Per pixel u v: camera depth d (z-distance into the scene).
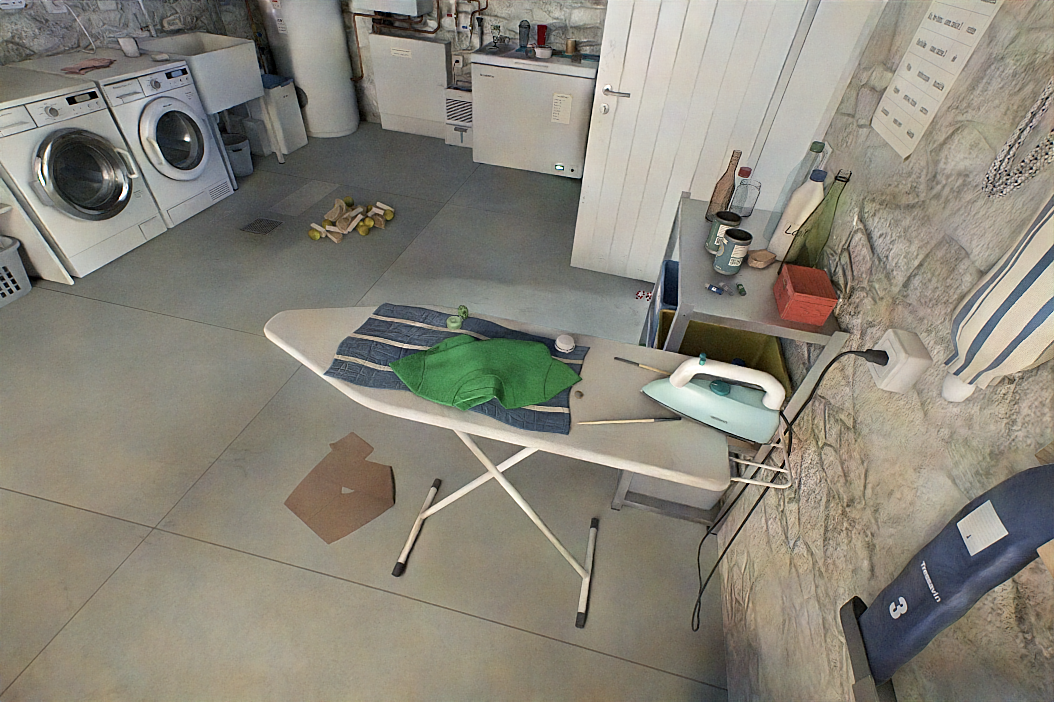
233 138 3.827
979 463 0.726
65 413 2.022
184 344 2.371
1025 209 0.744
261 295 2.704
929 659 0.745
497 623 1.532
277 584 1.575
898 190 1.094
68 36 2.917
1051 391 0.641
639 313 2.830
